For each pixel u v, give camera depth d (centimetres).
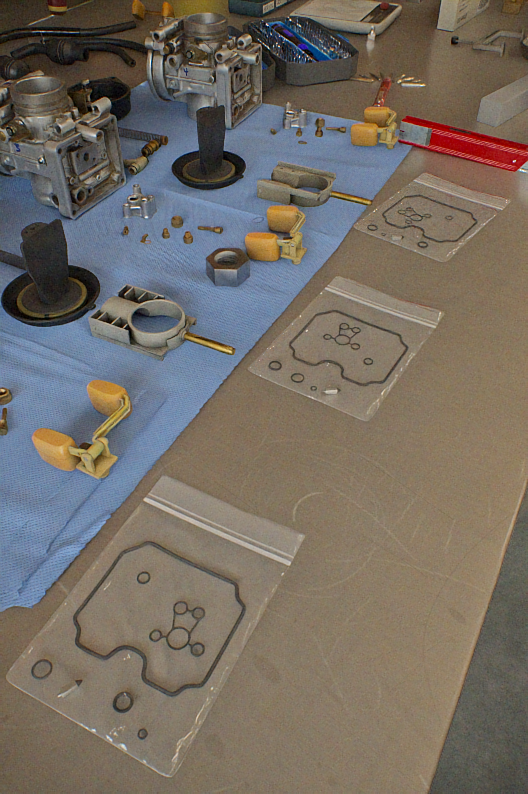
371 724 28.5
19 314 48.5
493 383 43.6
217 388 43.0
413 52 89.9
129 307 46.5
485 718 113.7
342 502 36.8
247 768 27.2
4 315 48.7
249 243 52.7
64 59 84.9
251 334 47.1
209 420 41.2
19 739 28.0
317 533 35.3
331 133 71.2
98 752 27.7
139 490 37.4
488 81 82.2
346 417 41.4
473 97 78.5
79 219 58.4
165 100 74.9
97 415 41.5
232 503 36.7
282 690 29.5
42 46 85.9
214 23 66.9
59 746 27.8
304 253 52.8
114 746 27.8
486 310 49.1
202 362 45.0
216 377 43.9
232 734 28.2
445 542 34.9
